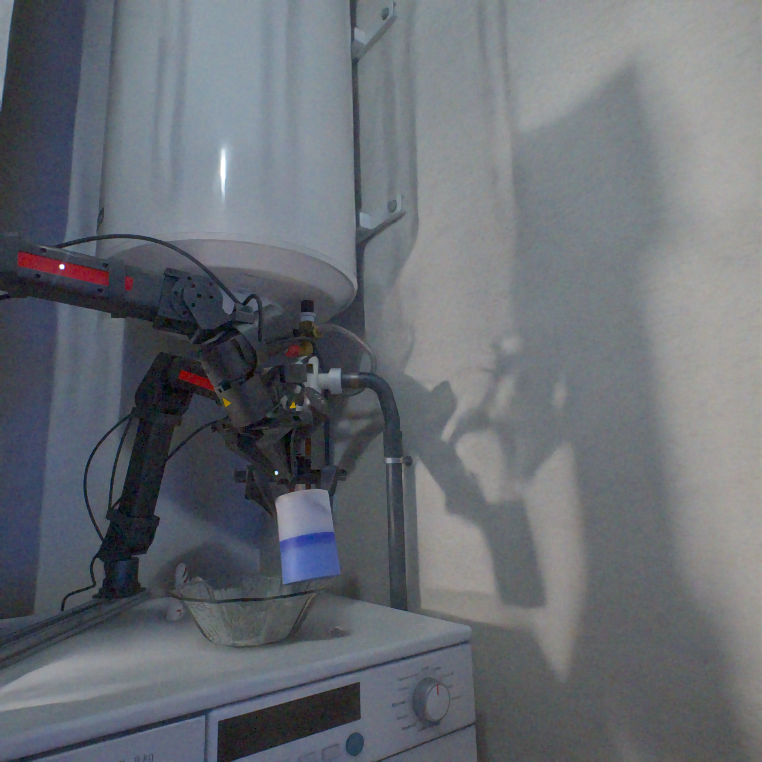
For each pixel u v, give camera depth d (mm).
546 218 897
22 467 1299
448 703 730
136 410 1053
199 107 969
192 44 994
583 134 855
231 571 1550
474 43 1074
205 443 1569
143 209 948
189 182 941
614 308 786
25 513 1287
